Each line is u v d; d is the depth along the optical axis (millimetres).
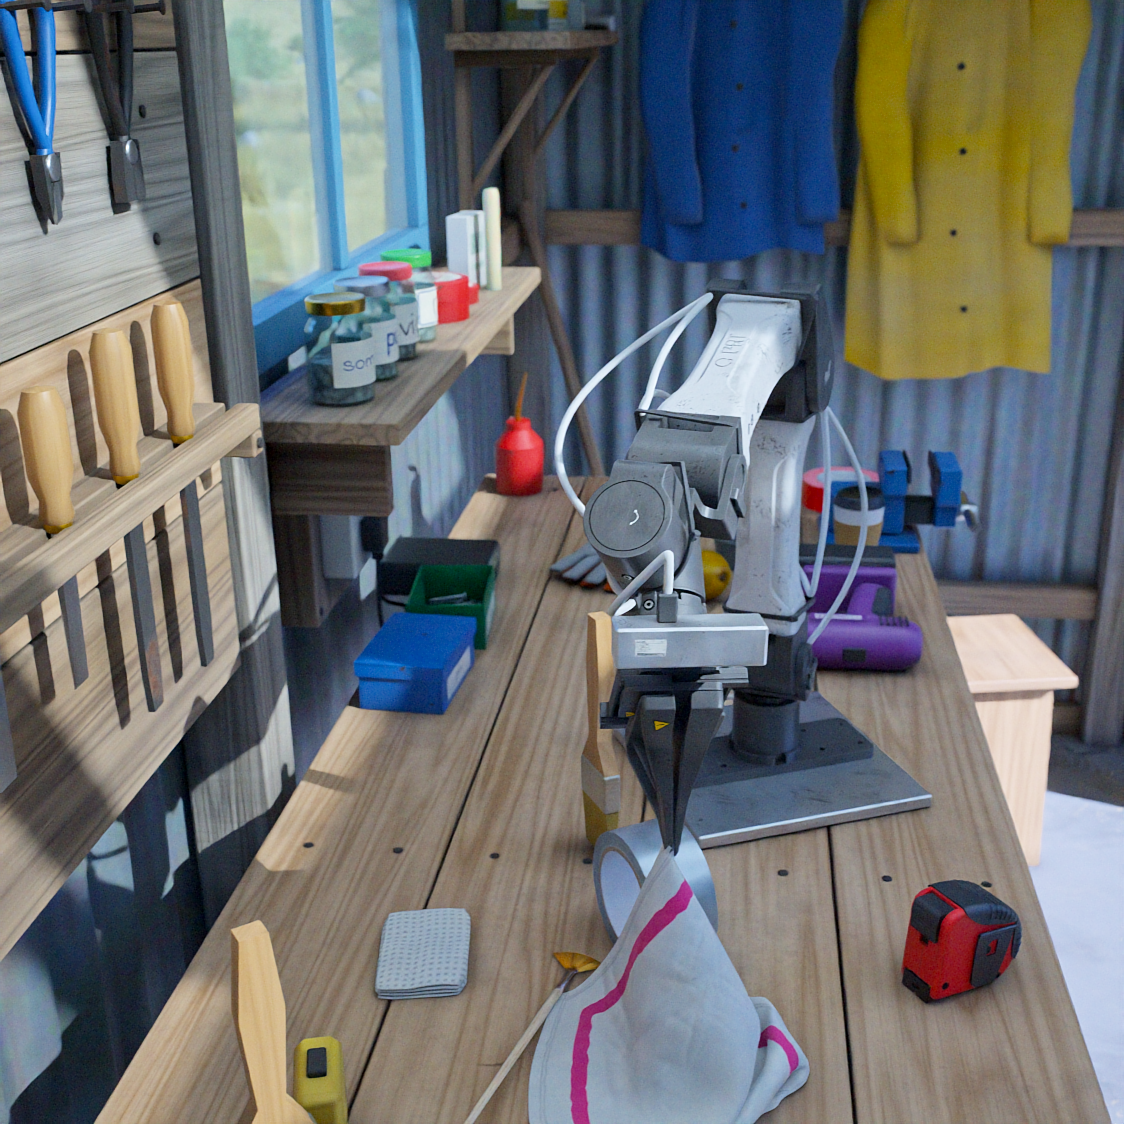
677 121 2771
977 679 2562
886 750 1370
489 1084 943
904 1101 922
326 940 1098
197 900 1378
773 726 1288
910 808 1260
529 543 1946
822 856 1198
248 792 1317
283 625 1555
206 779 1318
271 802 1323
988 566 3159
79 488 910
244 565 1236
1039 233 2758
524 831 1242
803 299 1085
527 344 3034
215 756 1308
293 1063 967
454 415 2527
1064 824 2879
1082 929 2544
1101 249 2896
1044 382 3002
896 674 1531
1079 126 2825
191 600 1128
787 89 2730
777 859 1195
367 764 1362
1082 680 3226
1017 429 3061
